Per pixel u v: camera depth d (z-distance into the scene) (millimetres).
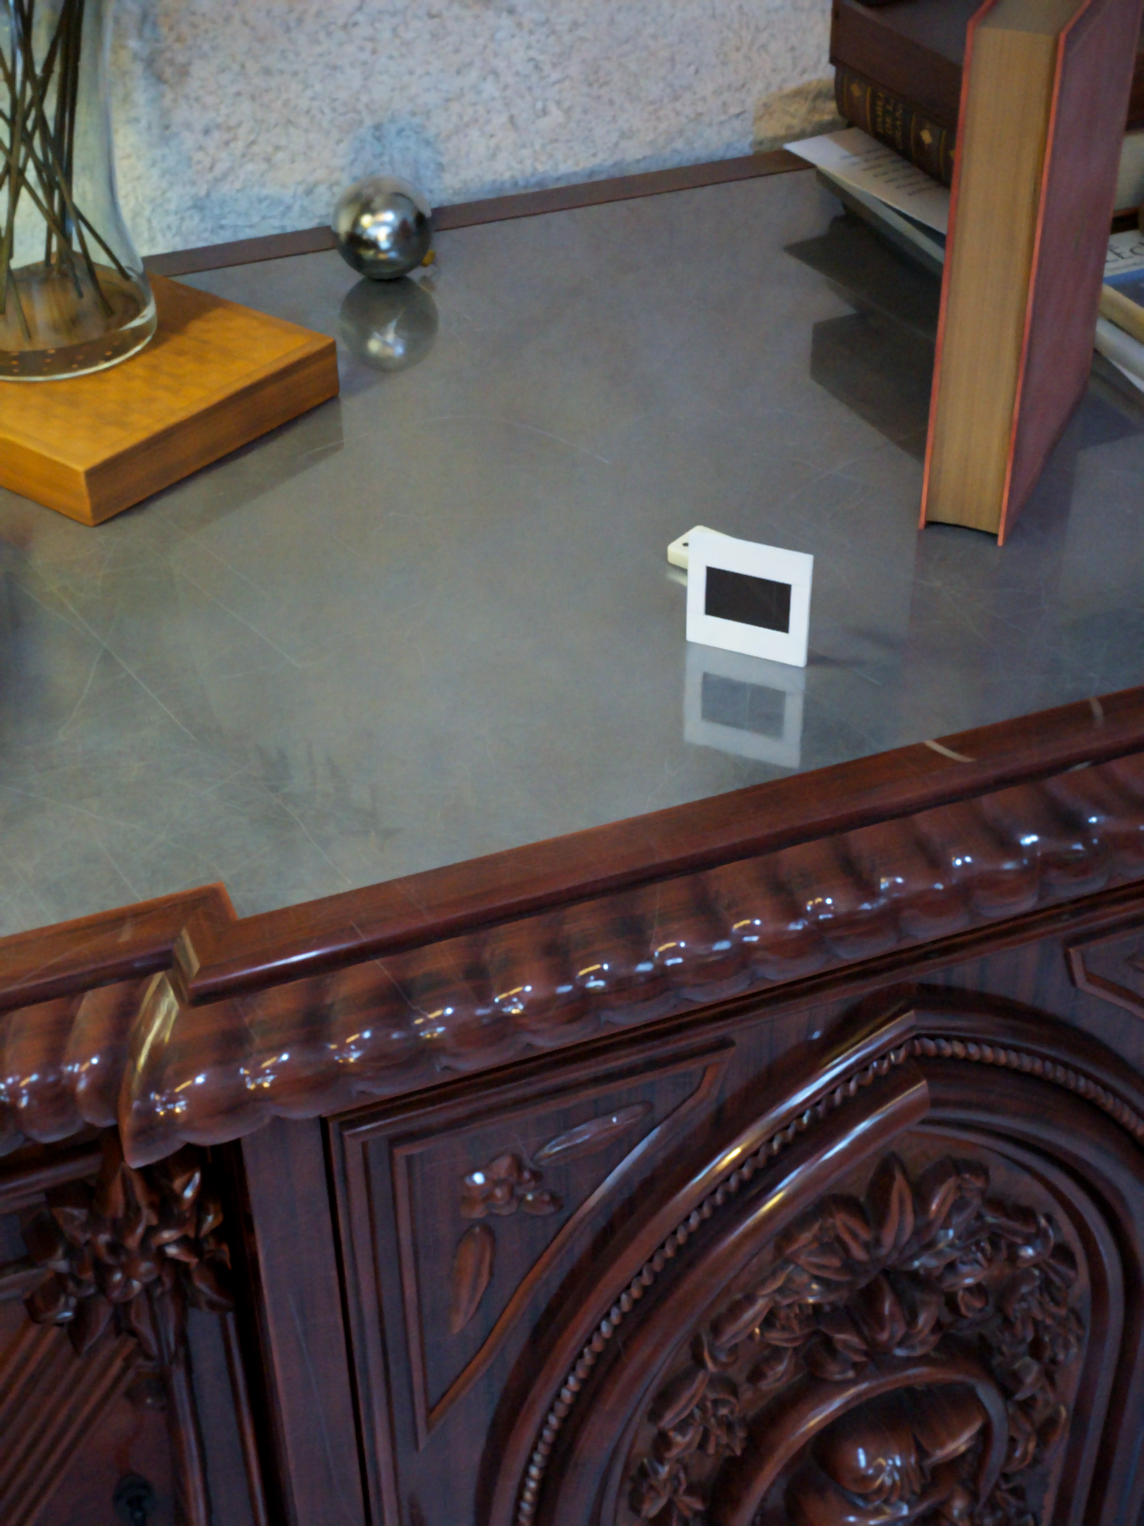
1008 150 841
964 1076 892
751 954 770
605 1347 918
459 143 1251
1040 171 839
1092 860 809
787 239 1195
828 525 949
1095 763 823
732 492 973
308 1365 870
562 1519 952
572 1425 933
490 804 794
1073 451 1000
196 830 783
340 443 1014
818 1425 992
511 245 1193
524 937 751
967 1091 889
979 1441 1070
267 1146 792
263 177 1218
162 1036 717
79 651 877
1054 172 843
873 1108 879
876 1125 878
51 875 764
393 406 1043
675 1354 936
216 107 1186
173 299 1070
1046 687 849
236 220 1226
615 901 763
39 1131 716
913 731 827
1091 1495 1152
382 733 830
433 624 890
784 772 807
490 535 946
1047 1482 1147
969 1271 988
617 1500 1002
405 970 741
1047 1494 1154
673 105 1289
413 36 1205
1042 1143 933
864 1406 1018
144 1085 707
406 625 890
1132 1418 1099
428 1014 733
